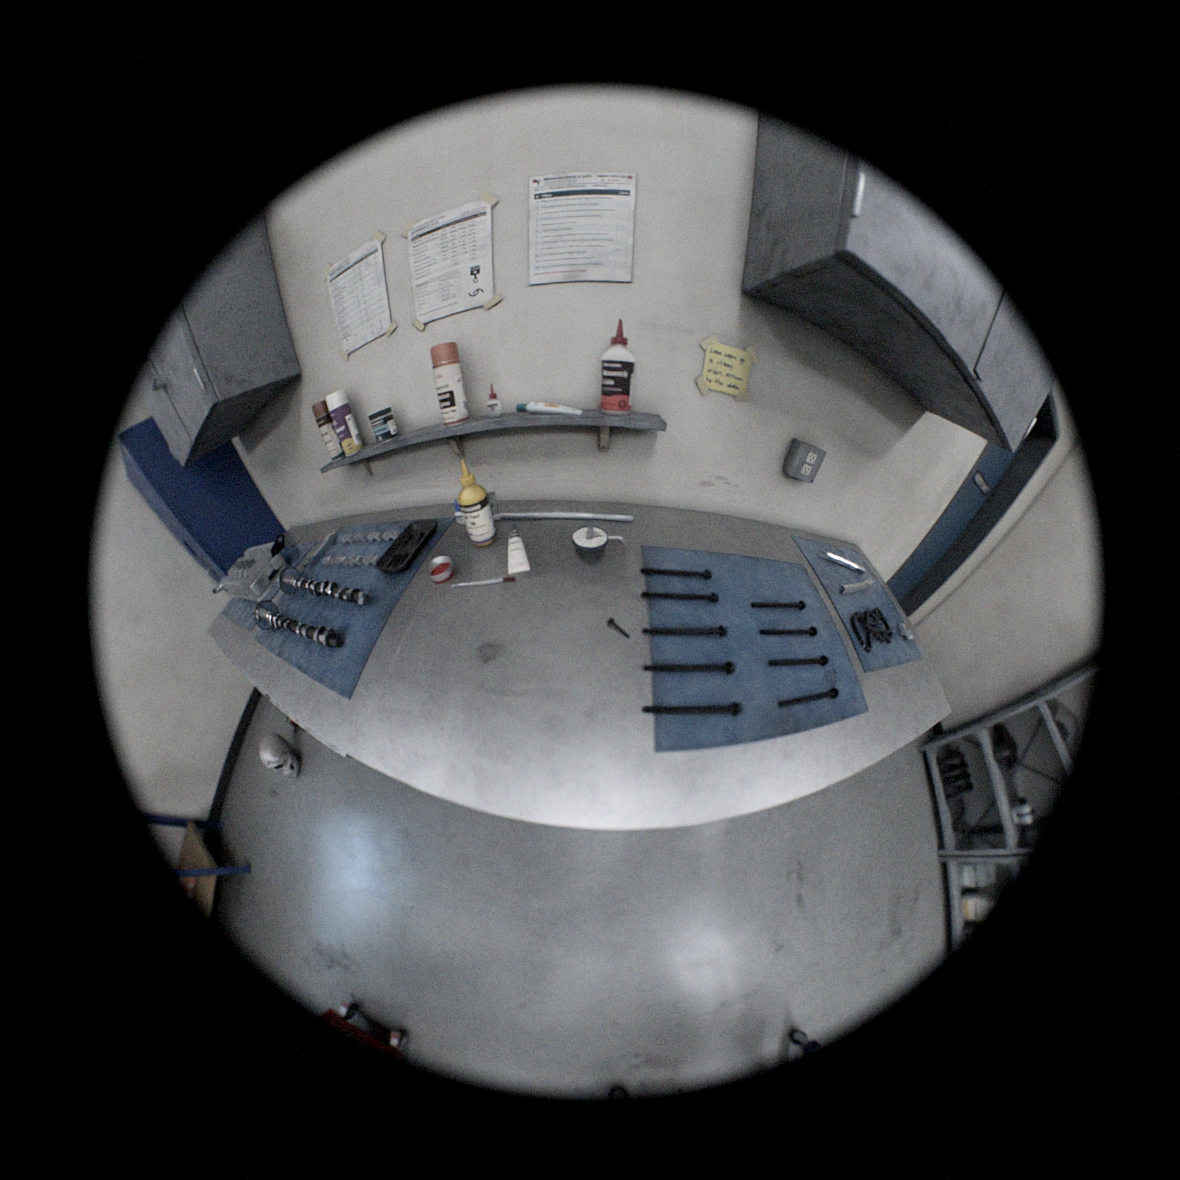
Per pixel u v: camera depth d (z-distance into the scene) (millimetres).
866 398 310
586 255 214
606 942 392
